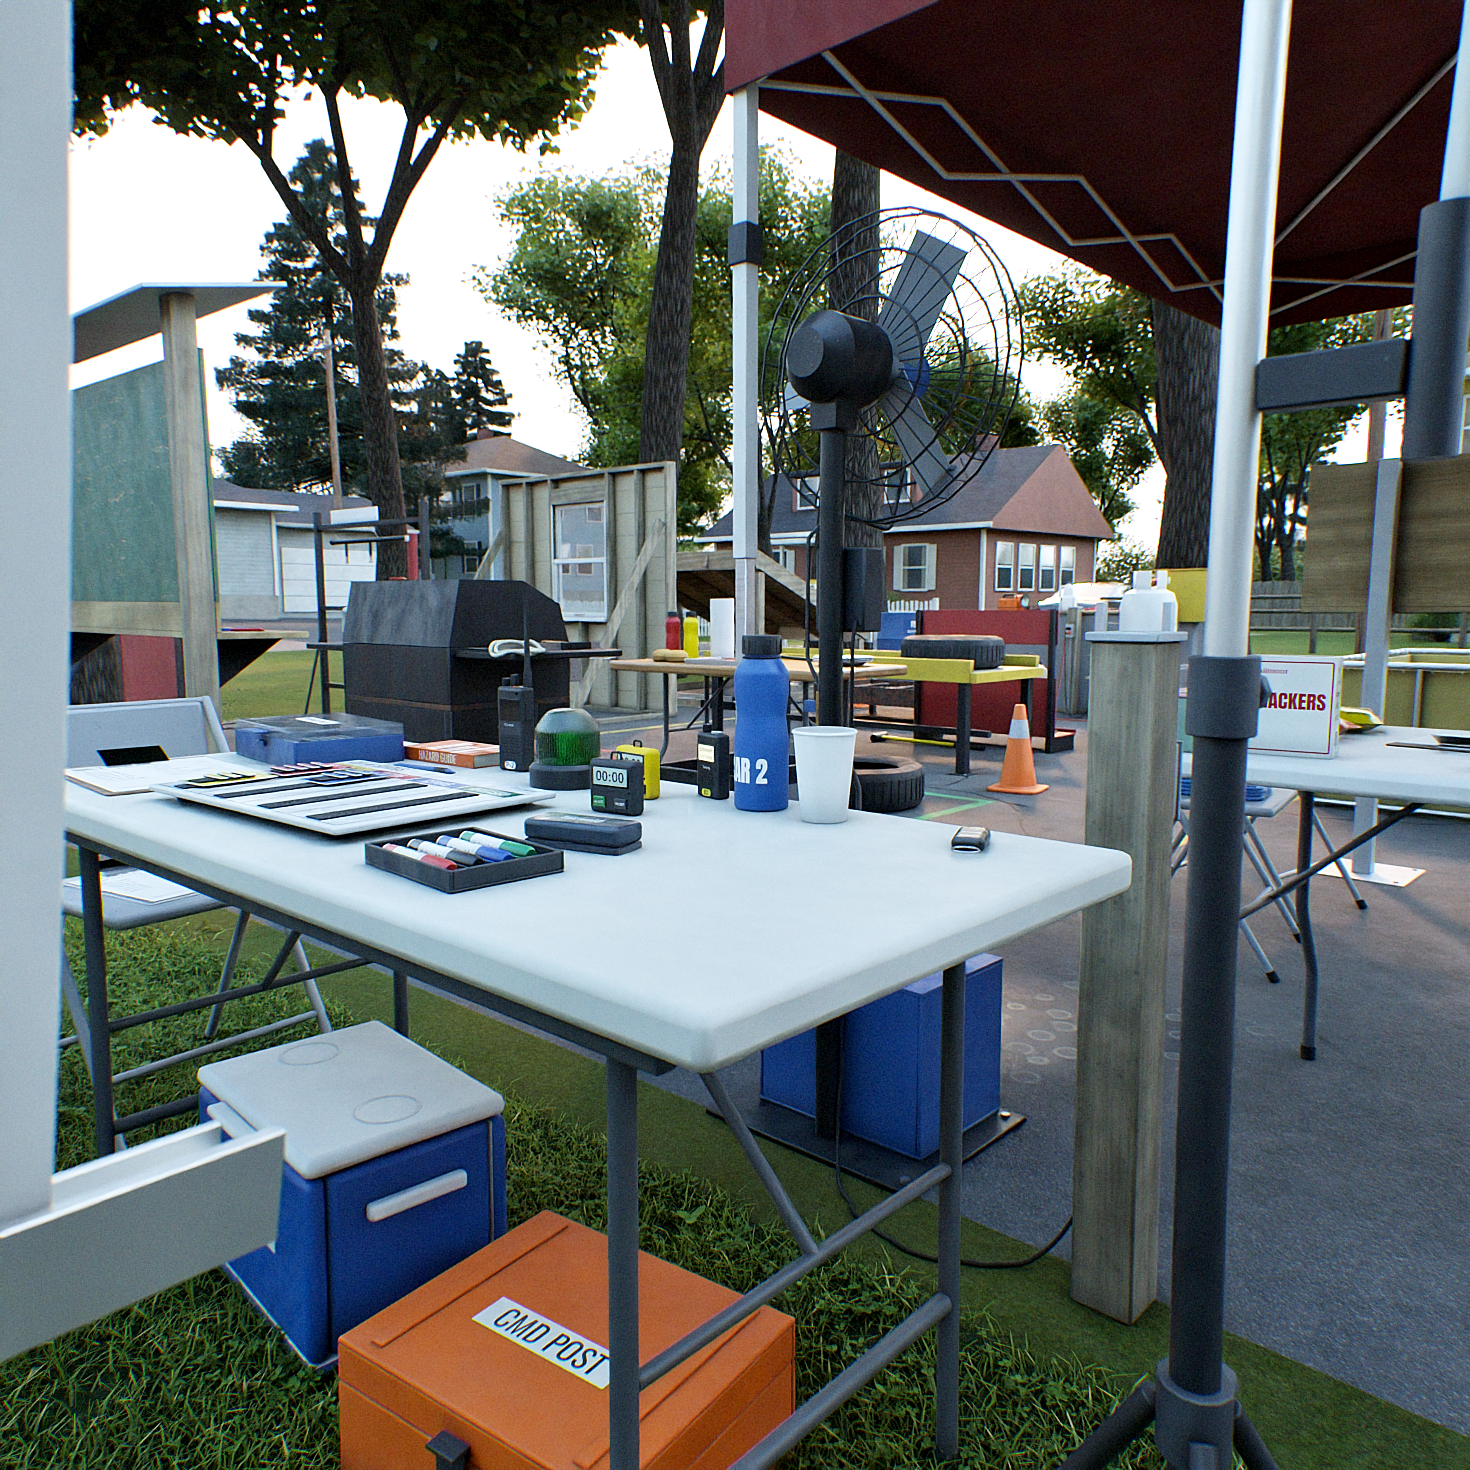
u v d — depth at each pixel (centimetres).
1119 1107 157.2
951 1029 127.5
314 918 107.0
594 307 4987.9
